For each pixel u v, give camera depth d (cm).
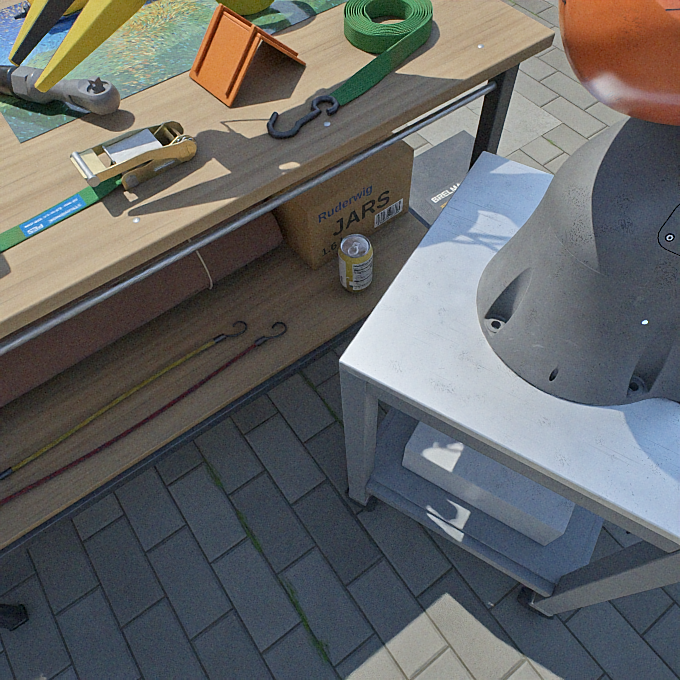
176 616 106.8
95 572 111.6
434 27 74.0
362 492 101.9
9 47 75.4
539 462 54.1
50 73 49.7
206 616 106.6
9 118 67.3
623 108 34.4
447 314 63.5
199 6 78.9
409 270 67.0
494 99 80.5
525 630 103.3
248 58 64.3
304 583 109.0
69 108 67.8
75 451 93.5
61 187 60.8
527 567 88.7
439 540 112.2
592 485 52.8
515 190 73.3
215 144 63.5
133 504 118.5
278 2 78.6
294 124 64.8
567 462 54.0
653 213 42.0
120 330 98.0
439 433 90.4
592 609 104.6
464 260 67.5
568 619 103.9
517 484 85.5
